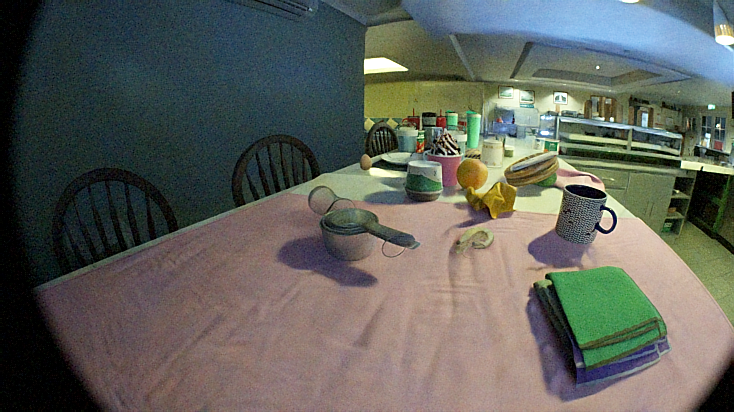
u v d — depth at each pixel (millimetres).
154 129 798
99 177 211
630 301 115
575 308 141
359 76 2841
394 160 927
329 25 2166
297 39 1805
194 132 1072
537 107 6290
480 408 88
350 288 238
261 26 1419
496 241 336
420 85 7042
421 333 175
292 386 103
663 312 88
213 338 121
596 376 71
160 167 851
